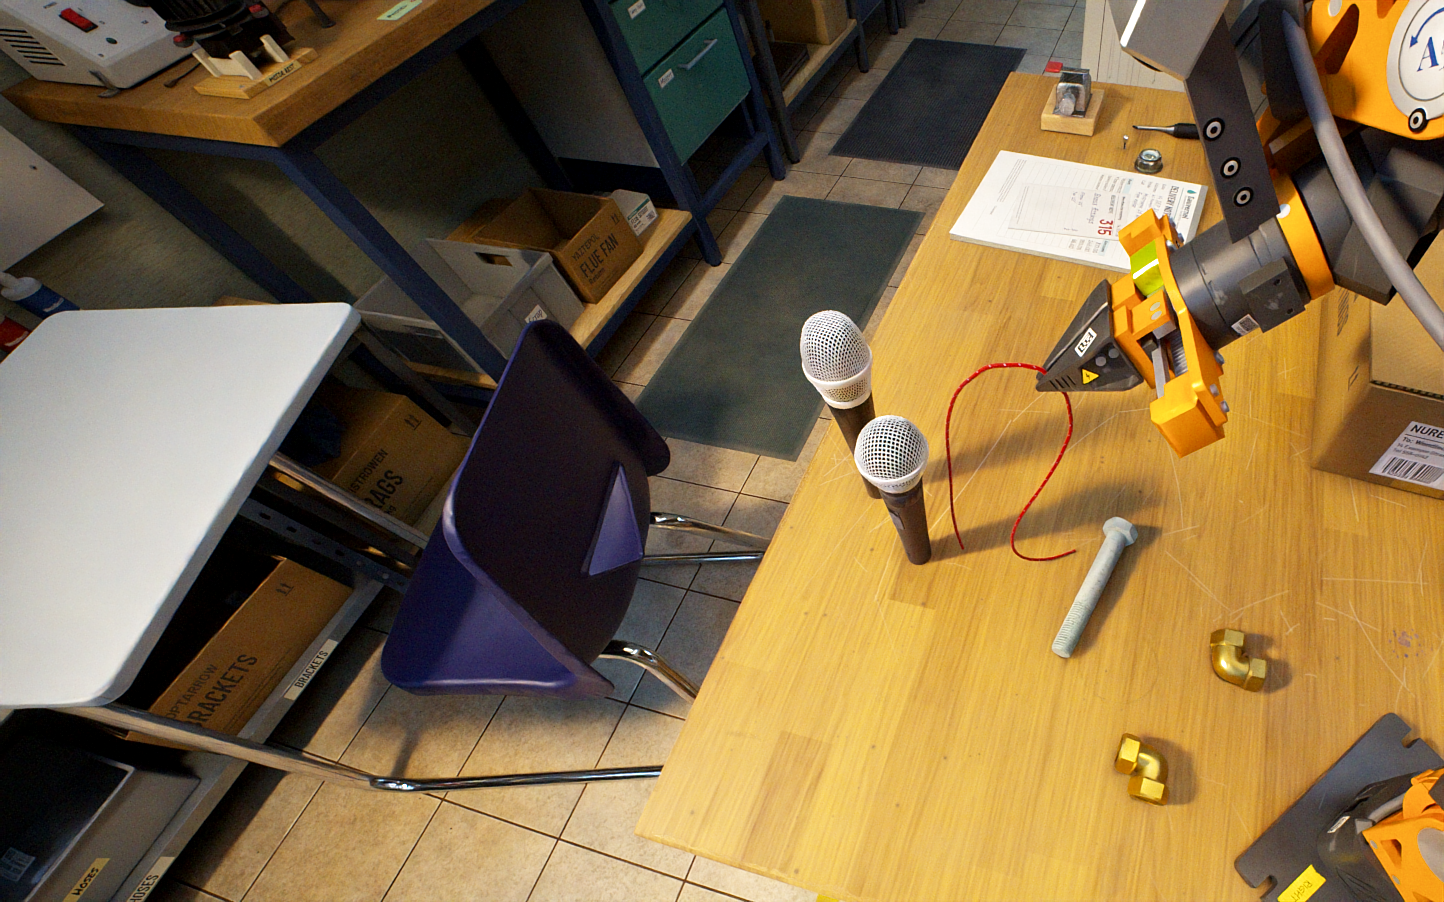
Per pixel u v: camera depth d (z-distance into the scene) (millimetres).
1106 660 480
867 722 459
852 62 2677
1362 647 482
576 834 1181
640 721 1287
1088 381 318
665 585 1440
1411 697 462
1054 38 2769
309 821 1192
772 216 2118
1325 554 522
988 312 668
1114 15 179
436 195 1577
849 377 407
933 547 529
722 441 1638
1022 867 411
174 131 899
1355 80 196
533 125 1719
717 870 1151
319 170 958
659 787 437
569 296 1554
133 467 675
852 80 2596
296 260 1328
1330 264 258
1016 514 544
